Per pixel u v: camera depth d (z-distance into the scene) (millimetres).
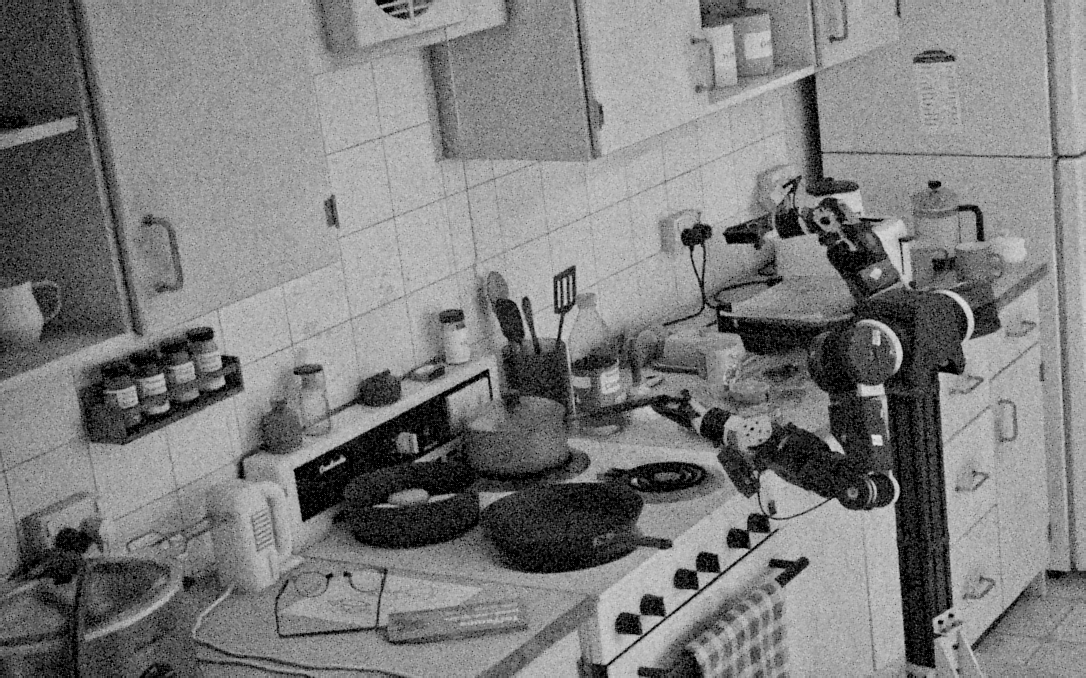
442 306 3711
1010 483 4623
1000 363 4515
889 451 3176
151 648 2648
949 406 4269
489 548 3230
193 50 2670
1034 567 4804
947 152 4785
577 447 3669
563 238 4048
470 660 2839
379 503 3415
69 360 2545
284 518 3203
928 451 3343
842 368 3146
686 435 3690
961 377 4317
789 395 3869
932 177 4822
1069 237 4720
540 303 3991
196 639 2963
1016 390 4616
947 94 4737
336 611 3035
